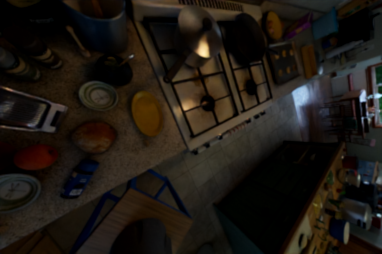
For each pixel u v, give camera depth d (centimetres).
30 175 29.9
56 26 33.3
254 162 215.7
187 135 53.2
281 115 264.2
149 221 55.8
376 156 454.7
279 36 85.3
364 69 397.2
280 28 85.8
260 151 224.9
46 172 32.5
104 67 32.2
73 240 98.3
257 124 221.3
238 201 158.1
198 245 156.5
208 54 44.2
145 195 57.9
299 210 121.3
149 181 127.7
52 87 33.3
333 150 199.6
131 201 54.2
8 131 29.5
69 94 34.9
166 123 49.0
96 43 34.2
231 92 63.3
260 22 81.8
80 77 36.2
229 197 168.9
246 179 204.5
